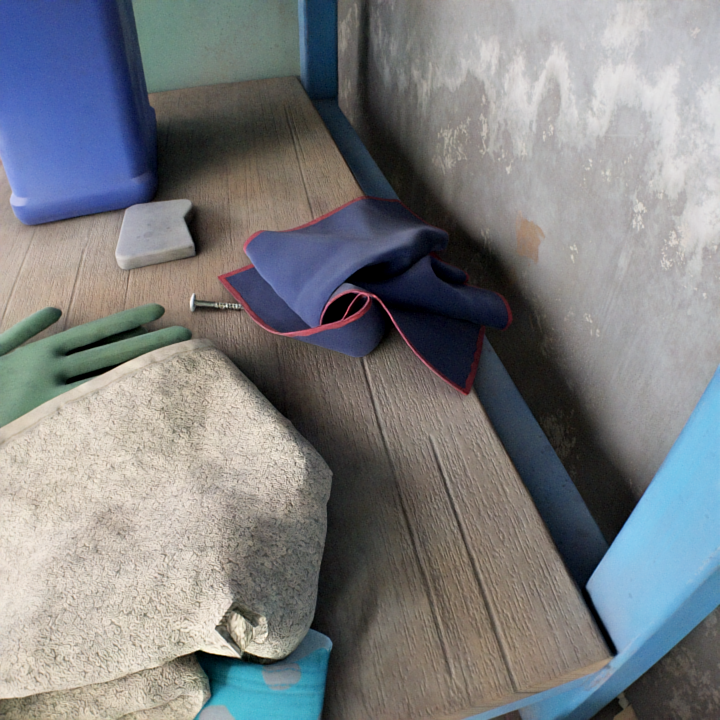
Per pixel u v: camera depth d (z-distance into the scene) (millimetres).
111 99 428
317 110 696
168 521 251
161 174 541
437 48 511
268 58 841
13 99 404
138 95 474
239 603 210
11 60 385
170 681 208
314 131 607
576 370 399
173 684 208
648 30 265
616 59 294
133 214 468
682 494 196
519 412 372
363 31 707
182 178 535
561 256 391
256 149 576
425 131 580
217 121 626
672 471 200
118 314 370
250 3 779
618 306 341
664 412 317
